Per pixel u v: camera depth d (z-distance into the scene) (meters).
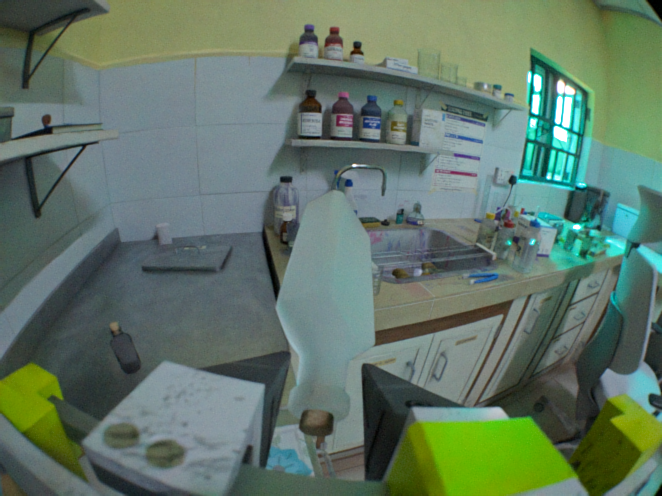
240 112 0.898
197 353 0.485
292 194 1.036
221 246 0.909
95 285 0.658
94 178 0.756
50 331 0.462
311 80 0.913
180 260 0.801
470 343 0.900
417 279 0.742
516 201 1.426
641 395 0.576
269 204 1.067
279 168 1.020
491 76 1.080
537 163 1.462
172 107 0.823
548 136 1.423
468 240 1.050
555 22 1.004
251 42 0.809
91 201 0.742
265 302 0.655
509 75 1.097
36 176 0.451
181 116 0.845
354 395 0.830
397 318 0.660
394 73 0.834
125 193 0.889
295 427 0.364
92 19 0.542
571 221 1.530
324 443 0.917
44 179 0.486
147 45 0.708
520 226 1.024
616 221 1.375
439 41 0.957
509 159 1.291
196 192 0.969
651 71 0.802
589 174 1.569
